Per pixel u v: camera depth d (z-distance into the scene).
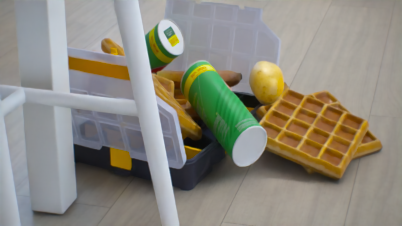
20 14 1.189
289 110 1.462
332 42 2.023
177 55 1.587
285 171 1.385
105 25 2.213
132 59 1.035
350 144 1.392
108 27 2.194
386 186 1.324
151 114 1.058
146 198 1.312
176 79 1.521
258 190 1.326
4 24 2.256
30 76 1.212
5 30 2.202
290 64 1.881
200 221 1.240
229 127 1.337
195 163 1.317
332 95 1.533
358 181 1.343
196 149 1.358
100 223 1.242
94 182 1.368
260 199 1.298
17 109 1.675
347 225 1.215
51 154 1.239
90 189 1.345
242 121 1.333
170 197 1.096
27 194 1.333
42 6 1.175
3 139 0.744
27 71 1.212
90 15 2.309
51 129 1.227
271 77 1.490
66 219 1.256
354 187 1.324
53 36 1.196
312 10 2.293
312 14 2.256
